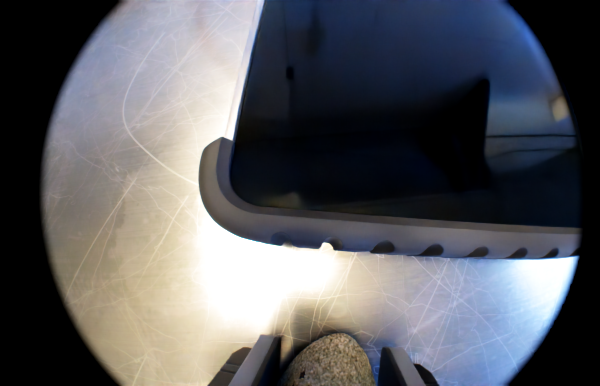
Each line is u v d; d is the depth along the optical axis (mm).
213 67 119
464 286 90
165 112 113
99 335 85
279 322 88
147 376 82
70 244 96
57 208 100
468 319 87
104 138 110
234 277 92
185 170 104
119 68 122
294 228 59
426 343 85
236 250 95
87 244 96
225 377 58
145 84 118
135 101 115
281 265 93
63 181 104
